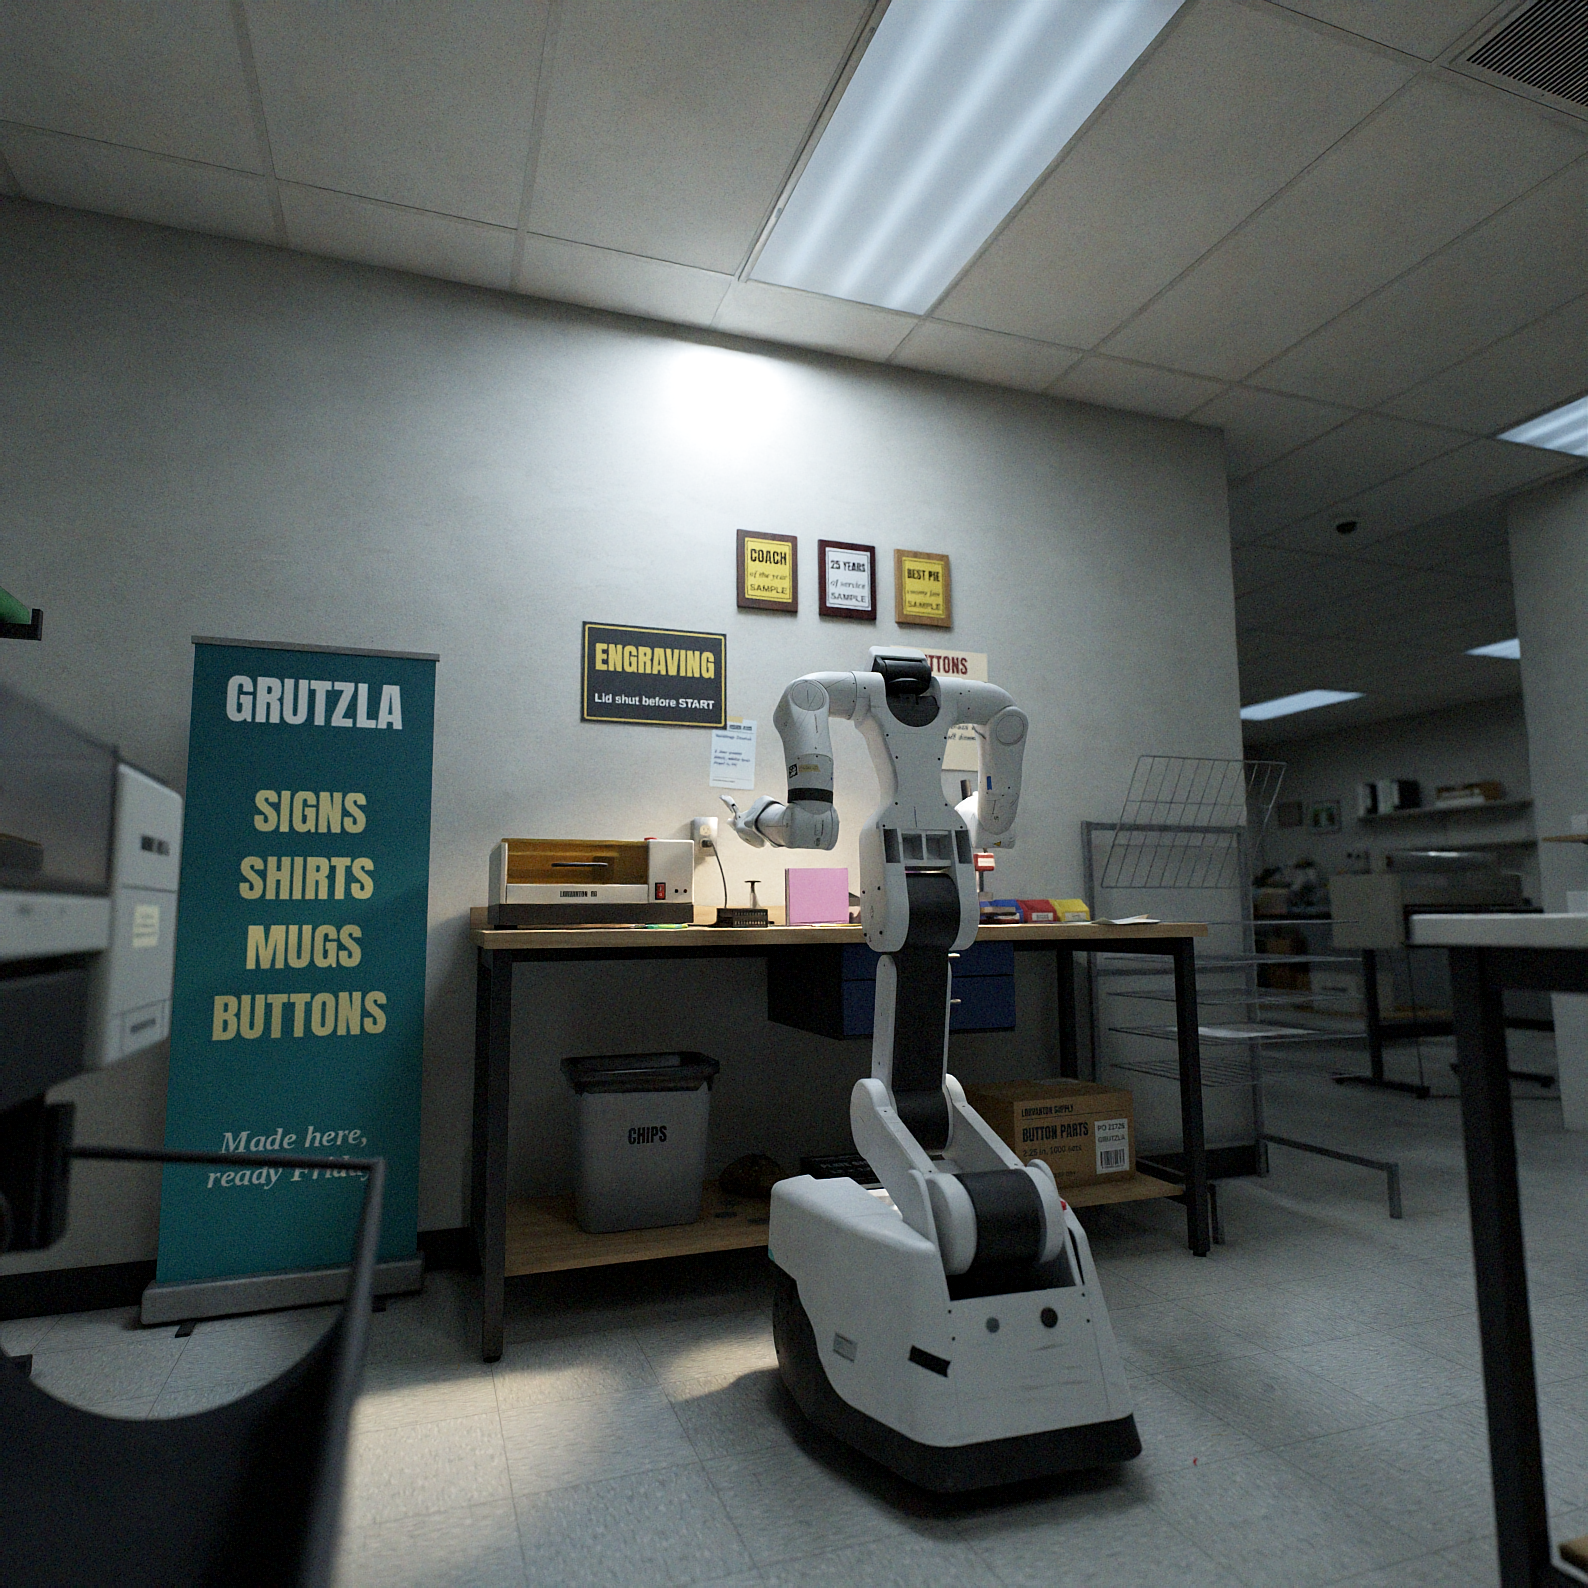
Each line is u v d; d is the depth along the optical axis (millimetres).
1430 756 9471
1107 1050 3444
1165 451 3825
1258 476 4366
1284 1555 1456
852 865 3205
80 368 2632
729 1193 2755
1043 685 3523
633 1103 2447
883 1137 1949
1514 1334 1222
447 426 2933
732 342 3269
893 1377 1617
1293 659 7519
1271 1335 2216
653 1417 1874
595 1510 1581
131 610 2609
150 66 2230
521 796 2886
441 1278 2610
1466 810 9128
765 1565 1443
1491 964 1262
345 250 2847
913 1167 1810
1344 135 2454
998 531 3532
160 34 2150
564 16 2114
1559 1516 1545
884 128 2407
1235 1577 1409
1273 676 8053
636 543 3085
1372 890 5284
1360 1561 1442
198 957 2449
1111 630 3647
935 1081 2055
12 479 2553
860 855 2111
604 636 3016
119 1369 2093
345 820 2594
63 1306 2395
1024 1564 1441
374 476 2849
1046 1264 1779
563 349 3076
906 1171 1840
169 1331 2286
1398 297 3104
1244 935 3643
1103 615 3642
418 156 2499
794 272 2942
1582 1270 2602
